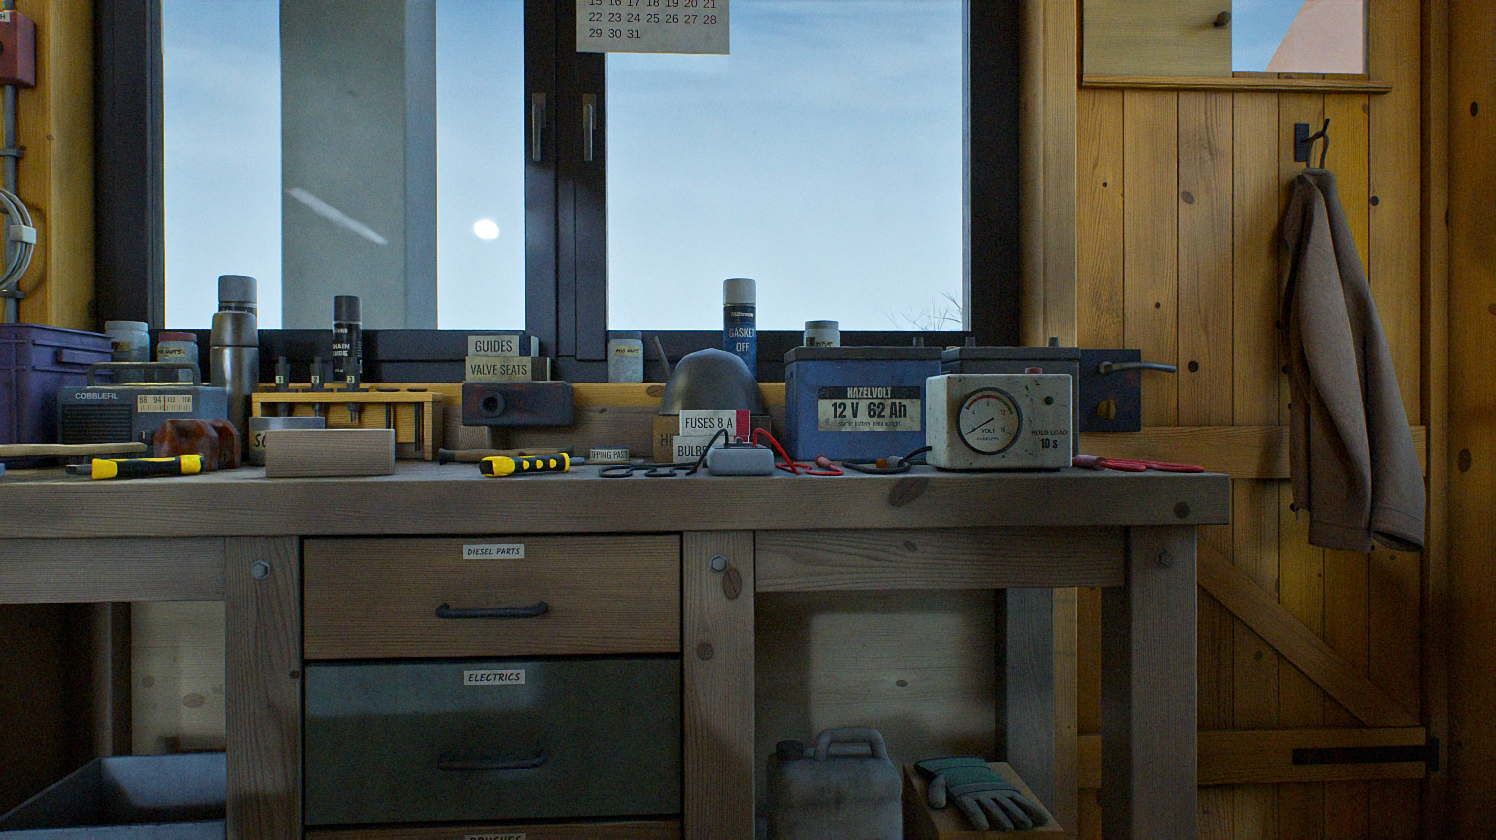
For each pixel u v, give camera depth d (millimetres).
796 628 1714
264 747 1144
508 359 1746
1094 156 1950
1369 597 1994
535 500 1129
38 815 1319
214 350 1586
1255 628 1959
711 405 1525
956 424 1215
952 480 1161
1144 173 1957
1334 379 1736
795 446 1557
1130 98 1955
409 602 1158
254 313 1744
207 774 1485
